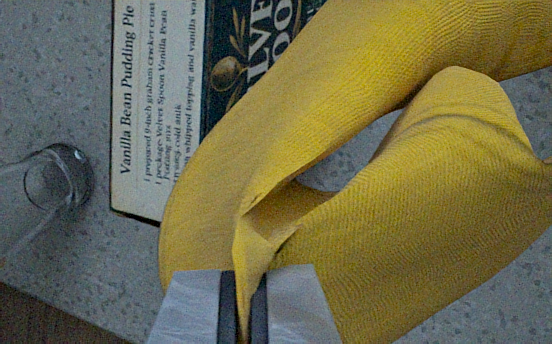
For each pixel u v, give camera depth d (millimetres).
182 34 326
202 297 147
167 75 333
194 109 331
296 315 140
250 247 148
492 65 213
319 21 222
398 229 165
